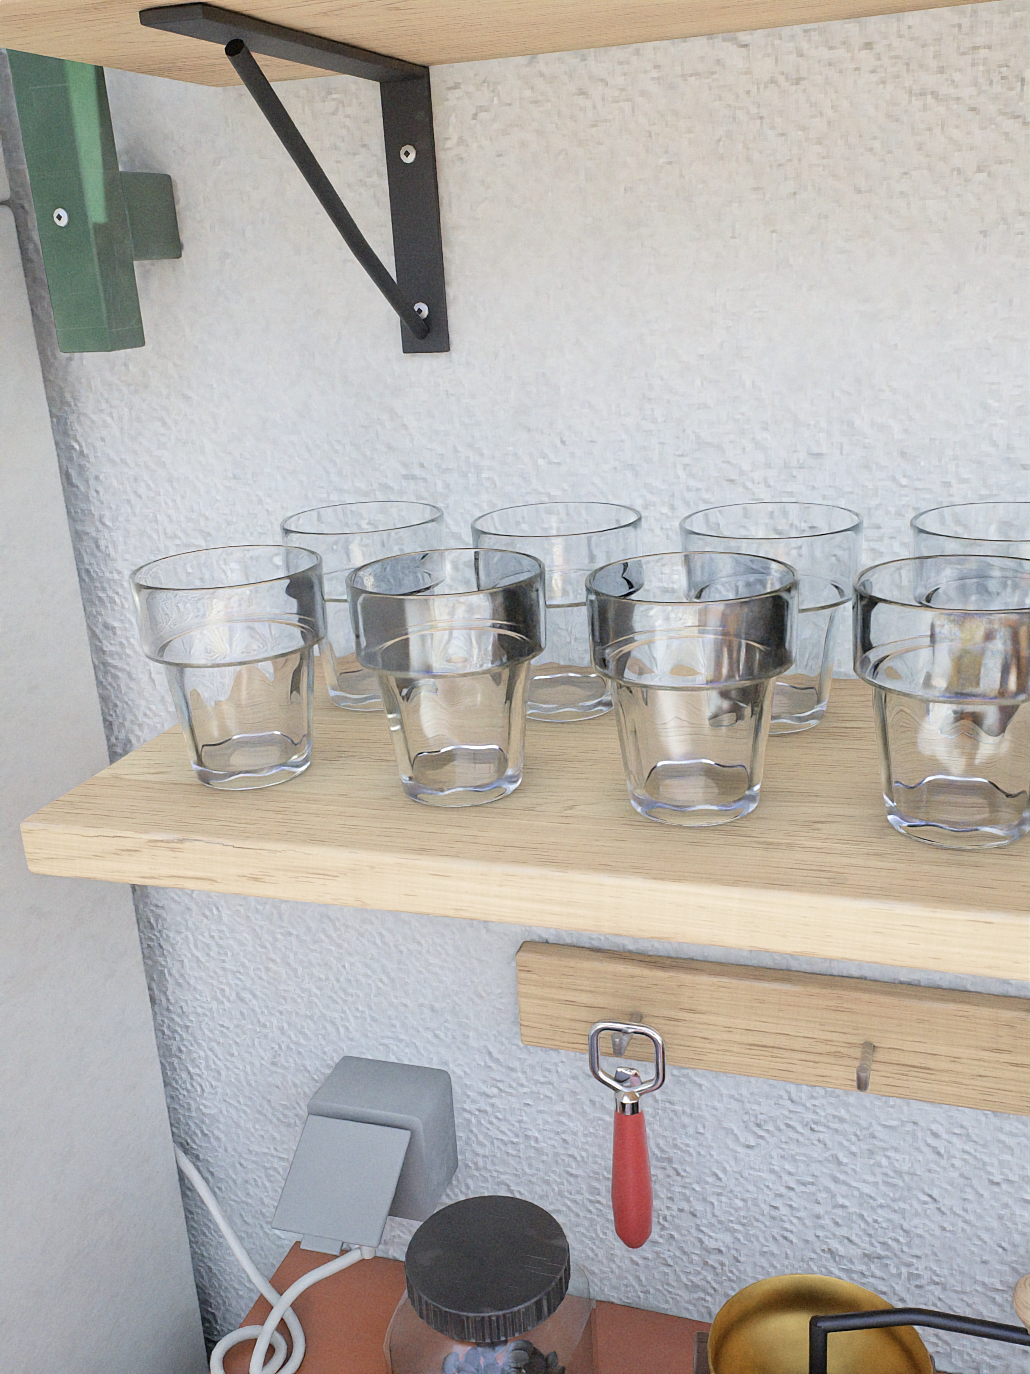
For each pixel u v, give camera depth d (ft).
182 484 2.363
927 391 1.927
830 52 1.825
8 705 2.186
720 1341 2.024
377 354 2.169
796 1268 2.504
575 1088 2.528
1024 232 1.823
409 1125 2.482
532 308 2.065
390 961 2.567
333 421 2.232
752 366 1.991
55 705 2.300
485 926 2.471
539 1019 2.422
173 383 2.303
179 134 2.153
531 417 2.123
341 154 2.080
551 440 2.125
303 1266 2.796
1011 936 1.356
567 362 2.076
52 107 1.934
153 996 2.789
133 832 1.677
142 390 2.326
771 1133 2.424
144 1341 2.670
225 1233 2.741
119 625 2.506
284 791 1.771
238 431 2.294
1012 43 1.757
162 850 1.667
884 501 1.995
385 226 2.096
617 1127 2.311
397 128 2.014
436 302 2.083
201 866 1.656
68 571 2.316
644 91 1.914
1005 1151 2.288
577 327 2.053
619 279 2.010
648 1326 2.590
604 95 1.932
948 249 1.858
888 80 1.815
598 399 2.080
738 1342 2.058
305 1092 2.744
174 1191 2.744
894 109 1.823
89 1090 2.450
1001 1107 2.191
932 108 1.809
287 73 1.973
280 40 1.571
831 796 1.654
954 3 1.726
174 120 2.148
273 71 1.945
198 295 2.234
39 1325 2.352
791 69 1.847
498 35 1.734
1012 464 1.923
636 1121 2.298
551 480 2.147
